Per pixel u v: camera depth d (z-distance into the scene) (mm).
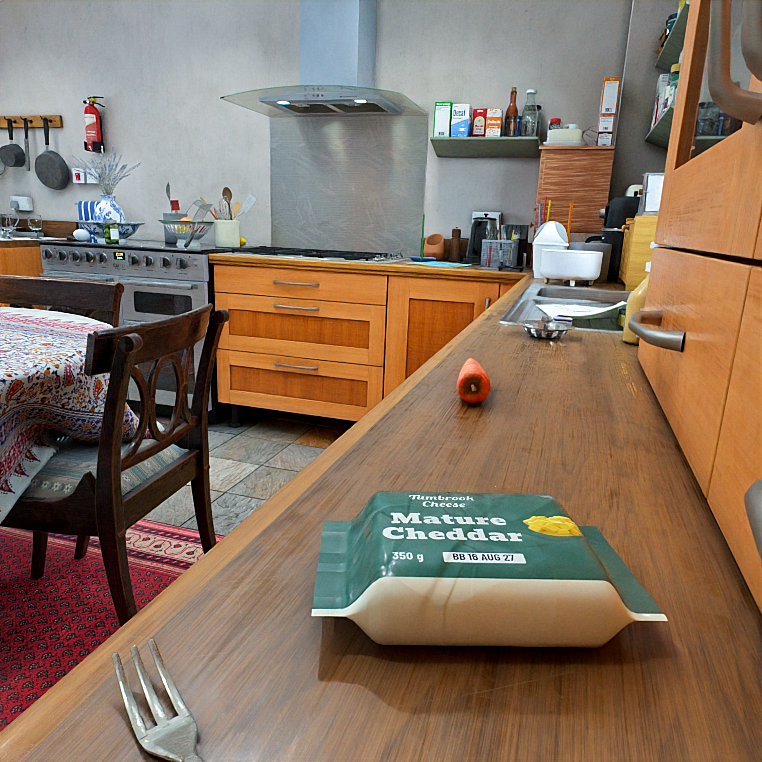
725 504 358
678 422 521
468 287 2599
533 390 679
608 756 209
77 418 1451
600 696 235
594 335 1056
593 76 2806
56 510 1359
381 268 2676
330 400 2936
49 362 1339
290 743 209
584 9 2755
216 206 3543
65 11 3548
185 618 271
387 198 3224
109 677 235
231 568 311
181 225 3302
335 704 226
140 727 210
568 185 2614
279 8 3169
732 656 261
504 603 243
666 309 654
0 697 1370
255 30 3234
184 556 1966
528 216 3034
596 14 2746
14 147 3775
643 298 957
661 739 216
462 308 2636
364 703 227
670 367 590
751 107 374
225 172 3476
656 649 263
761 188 360
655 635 272
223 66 3334
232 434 3105
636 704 232
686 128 707
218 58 3332
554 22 2803
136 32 3443
